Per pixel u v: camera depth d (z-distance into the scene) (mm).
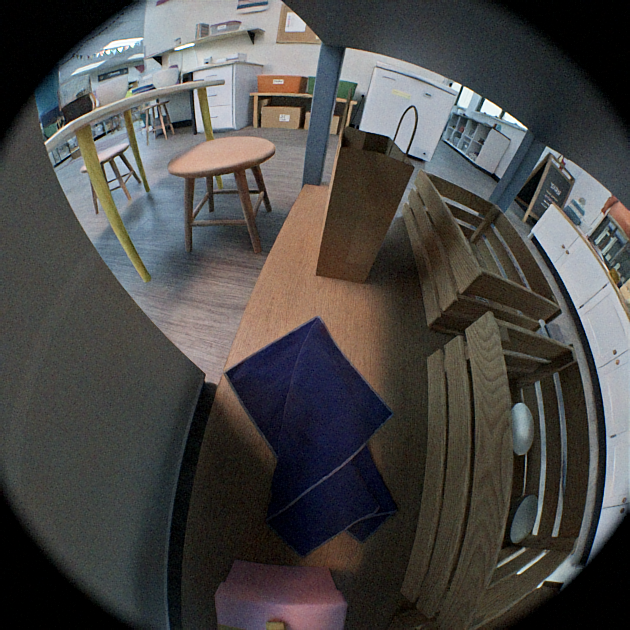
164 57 843
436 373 310
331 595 102
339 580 156
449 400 258
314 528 205
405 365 354
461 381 244
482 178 2143
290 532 198
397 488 246
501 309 323
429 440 271
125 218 706
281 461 243
